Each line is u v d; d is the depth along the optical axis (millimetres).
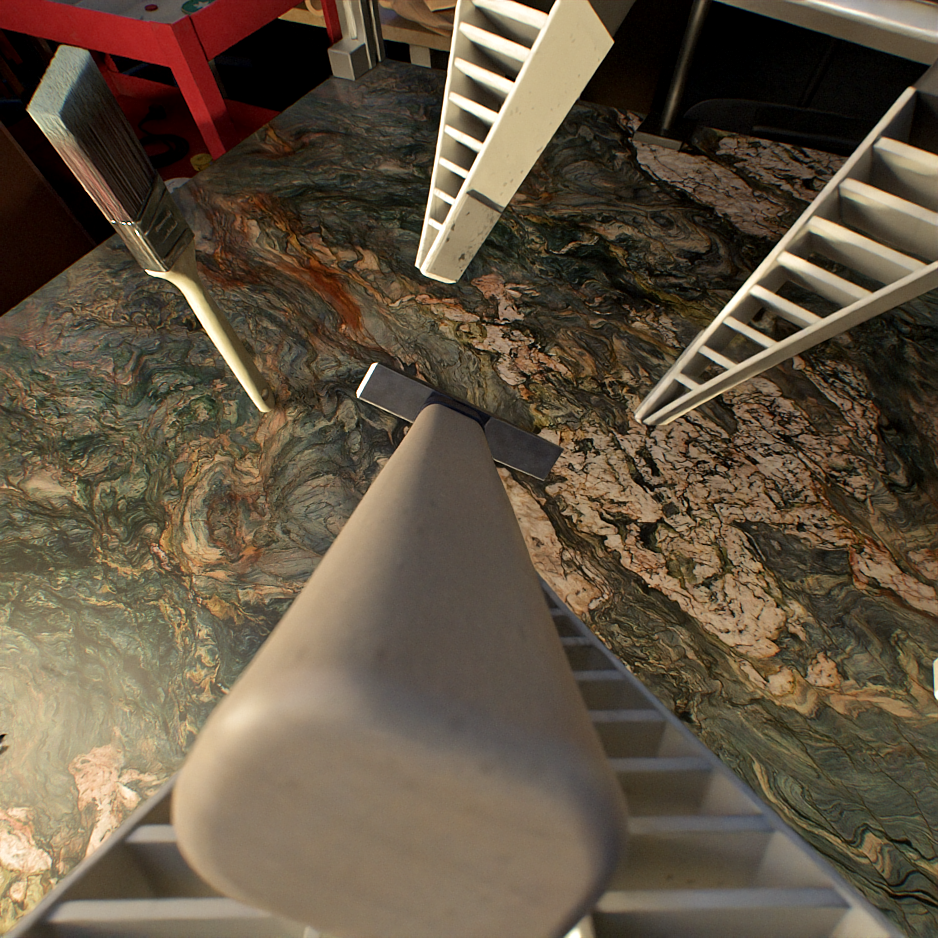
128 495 453
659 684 370
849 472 449
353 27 774
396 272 583
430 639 50
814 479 447
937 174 103
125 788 345
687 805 78
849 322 122
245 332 543
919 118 110
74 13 823
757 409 483
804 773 342
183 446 476
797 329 530
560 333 534
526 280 573
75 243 1139
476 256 593
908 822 328
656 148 689
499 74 171
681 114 2171
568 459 461
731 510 434
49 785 347
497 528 97
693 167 667
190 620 399
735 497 440
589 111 736
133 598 408
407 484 101
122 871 66
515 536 99
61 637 395
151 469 465
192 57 813
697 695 366
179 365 523
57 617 402
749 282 121
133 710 369
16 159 1003
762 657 377
